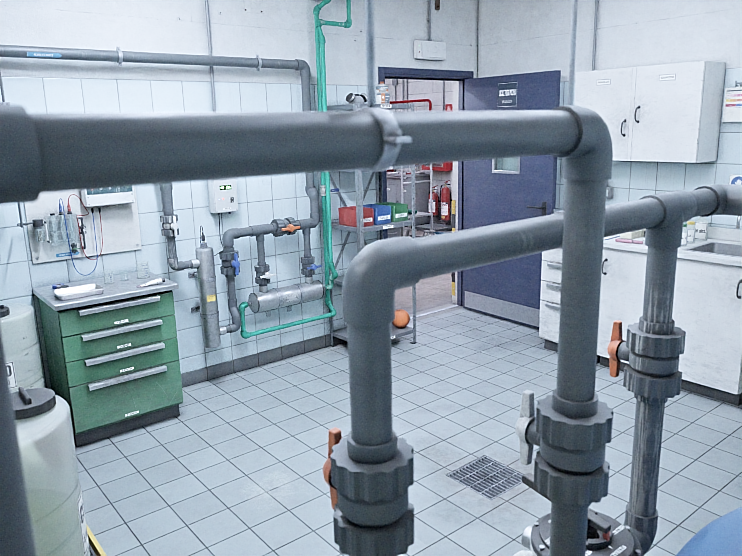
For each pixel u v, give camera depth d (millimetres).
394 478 911
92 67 3659
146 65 3847
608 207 1246
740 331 3708
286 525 2791
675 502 2890
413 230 4874
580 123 910
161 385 3728
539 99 4969
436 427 3663
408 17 5064
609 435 1052
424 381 4322
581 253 995
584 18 4785
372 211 4669
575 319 1020
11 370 3165
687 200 1406
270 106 4412
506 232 1040
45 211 3606
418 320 5675
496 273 5600
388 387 915
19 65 3428
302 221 4540
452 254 955
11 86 3417
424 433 3595
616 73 4340
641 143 4282
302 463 3304
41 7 3451
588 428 1024
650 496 1539
